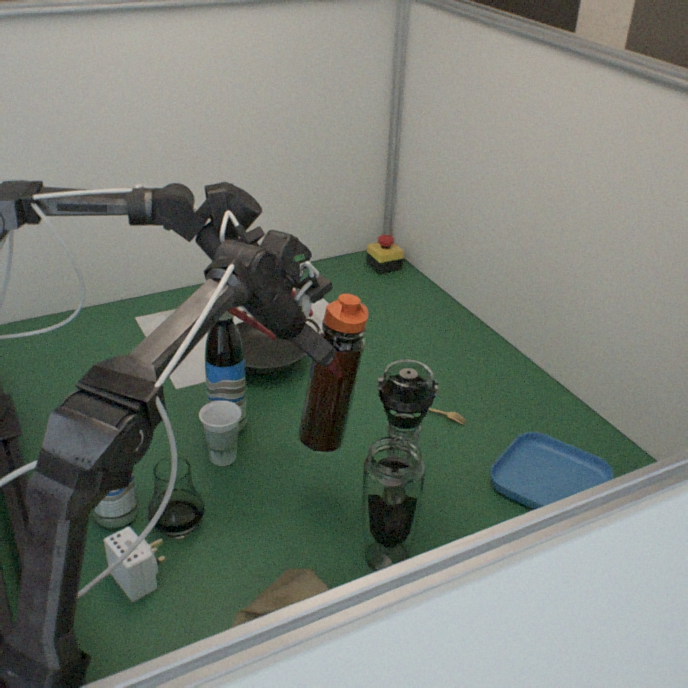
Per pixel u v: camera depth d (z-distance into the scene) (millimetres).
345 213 2045
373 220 2097
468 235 1821
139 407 806
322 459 1427
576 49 1378
